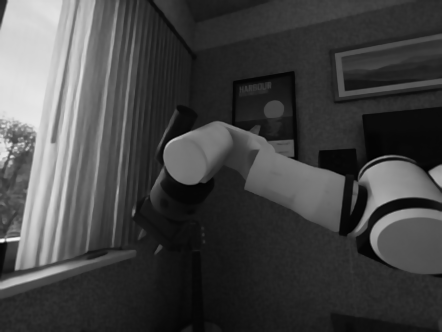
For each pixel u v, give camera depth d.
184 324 1.129
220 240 1.427
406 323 1.057
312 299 1.200
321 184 0.270
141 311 1.103
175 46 1.462
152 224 0.397
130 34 1.067
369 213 0.244
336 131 1.324
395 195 0.229
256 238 1.357
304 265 1.244
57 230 0.720
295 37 1.530
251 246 1.358
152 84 1.173
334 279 1.185
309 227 1.273
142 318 1.106
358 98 1.297
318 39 1.473
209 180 0.351
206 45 1.769
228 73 1.651
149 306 1.158
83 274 0.834
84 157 0.802
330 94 1.377
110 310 0.937
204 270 1.424
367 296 1.125
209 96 1.666
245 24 1.687
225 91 1.631
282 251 1.294
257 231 1.363
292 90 1.437
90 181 0.826
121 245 0.949
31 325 0.672
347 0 1.458
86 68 0.831
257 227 1.368
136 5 1.103
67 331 0.770
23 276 0.655
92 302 0.862
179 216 0.356
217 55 1.715
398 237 0.214
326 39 1.456
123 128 0.976
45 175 0.692
